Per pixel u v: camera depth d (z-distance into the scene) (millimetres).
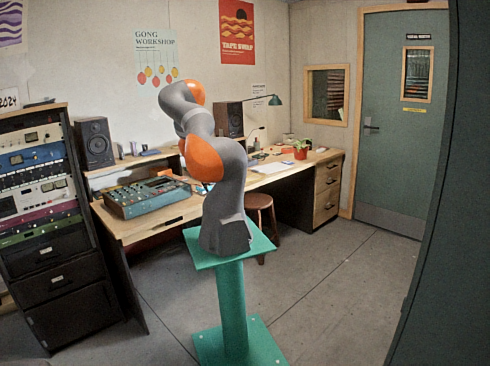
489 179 439
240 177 1067
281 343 1502
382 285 1911
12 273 1118
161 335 1559
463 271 511
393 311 1661
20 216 1122
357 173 2704
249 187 1844
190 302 1839
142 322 1520
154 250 2461
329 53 2552
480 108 421
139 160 1783
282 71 2879
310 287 1951
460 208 493
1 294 1653
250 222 1324
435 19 1786
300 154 2367
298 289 1937
